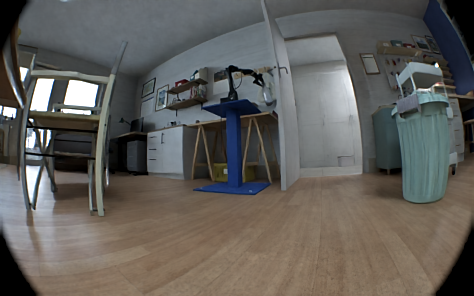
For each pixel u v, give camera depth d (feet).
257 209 2.636
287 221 1.957
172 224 1.895
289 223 1.878
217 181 6.628
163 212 2.366
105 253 0.869
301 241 1.347
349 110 10.660
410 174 1.383
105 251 0.899
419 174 1.197
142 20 6.636
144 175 8.524
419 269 0.252
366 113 5.382
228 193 4.090
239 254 1.227
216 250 1.302
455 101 1.493
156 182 5.925
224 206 2.897
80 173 6.196
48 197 1.512
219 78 8.839
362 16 5.152
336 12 5.888
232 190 4.315
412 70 1.771
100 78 1.816
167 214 2.287
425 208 0.909
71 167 7.500
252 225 1.930
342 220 1.629
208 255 1.203
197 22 7.790
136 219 1.878
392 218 1.170
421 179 1.140
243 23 8.126
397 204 1.474
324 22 6.257
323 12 6.248
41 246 0.379
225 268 1.007
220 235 1.648
